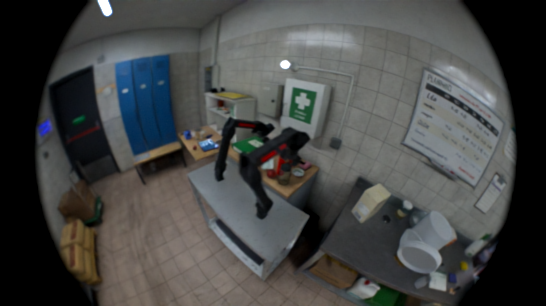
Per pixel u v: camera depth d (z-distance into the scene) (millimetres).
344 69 787
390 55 541
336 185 1136
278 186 951
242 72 1459
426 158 568
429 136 523
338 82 854
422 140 565
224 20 1348
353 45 671
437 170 514
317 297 792
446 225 299
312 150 1199
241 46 1326
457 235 322
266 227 680
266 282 935
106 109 1131
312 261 725
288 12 830
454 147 393
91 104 870
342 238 599
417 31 334
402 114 628
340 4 562
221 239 1167
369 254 493
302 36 870
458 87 278
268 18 970
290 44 965
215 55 1681
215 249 1159
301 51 934
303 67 971
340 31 677
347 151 982
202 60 2056
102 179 1327
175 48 1685
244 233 631
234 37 1345
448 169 425
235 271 993
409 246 343
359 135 882
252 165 451
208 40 1747
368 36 576
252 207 788
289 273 1034
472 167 283
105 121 1149
